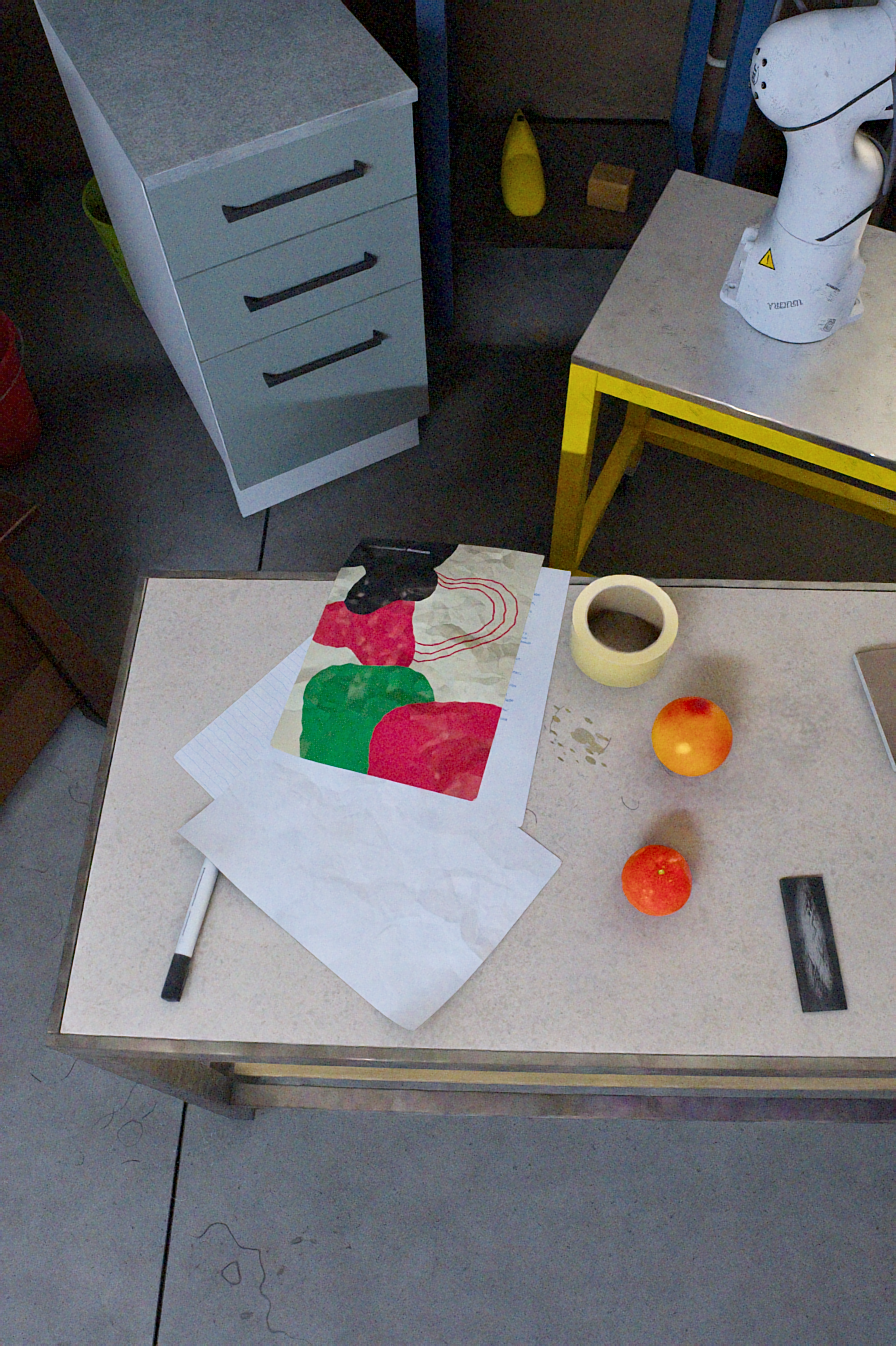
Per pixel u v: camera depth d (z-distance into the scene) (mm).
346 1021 893
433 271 2176
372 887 947
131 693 1047
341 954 919
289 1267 1461
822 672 1047
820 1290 1434
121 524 2085
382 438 2097
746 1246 1464
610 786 992
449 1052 880
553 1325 1421
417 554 1134
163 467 2153
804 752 1006
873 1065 868
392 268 1663
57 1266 1462
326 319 1684
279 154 1399
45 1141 1543
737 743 1011
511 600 1089
